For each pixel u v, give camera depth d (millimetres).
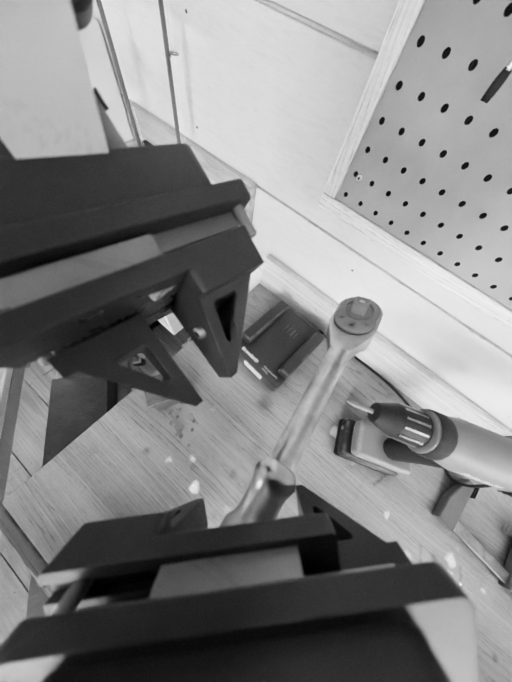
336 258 403
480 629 348
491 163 205
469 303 291
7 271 51
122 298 60
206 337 95
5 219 51
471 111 193
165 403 381
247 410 435
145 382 82
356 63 232
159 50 356
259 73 291
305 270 471
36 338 51
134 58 394
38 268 52
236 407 434
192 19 299
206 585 54
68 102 51
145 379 82
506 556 396
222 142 394
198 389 437
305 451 419
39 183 55
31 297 51
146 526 71
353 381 497
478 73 179
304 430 126
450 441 220
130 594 61
